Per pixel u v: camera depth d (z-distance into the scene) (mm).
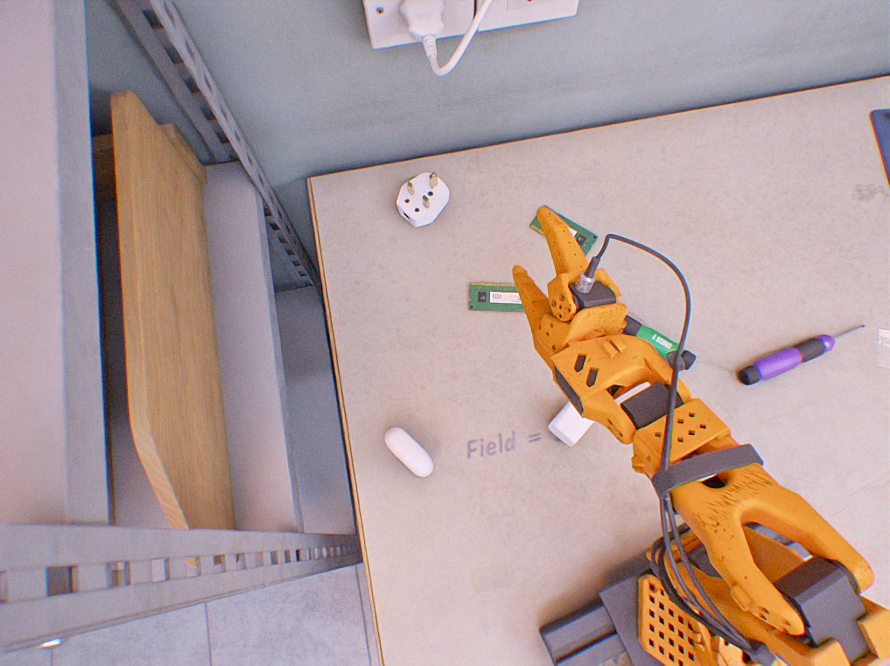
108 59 539
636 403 427
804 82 771
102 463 267
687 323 429
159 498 459
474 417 659
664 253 708
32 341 256
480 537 627
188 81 580
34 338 256
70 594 224
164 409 469
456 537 627
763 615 354
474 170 737
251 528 573
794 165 737
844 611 338
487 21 539
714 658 496
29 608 202
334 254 710
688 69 704
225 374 612
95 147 588
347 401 665
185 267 571
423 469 603
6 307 260
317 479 928
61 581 231
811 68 747
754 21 651
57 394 250
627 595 568
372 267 705
